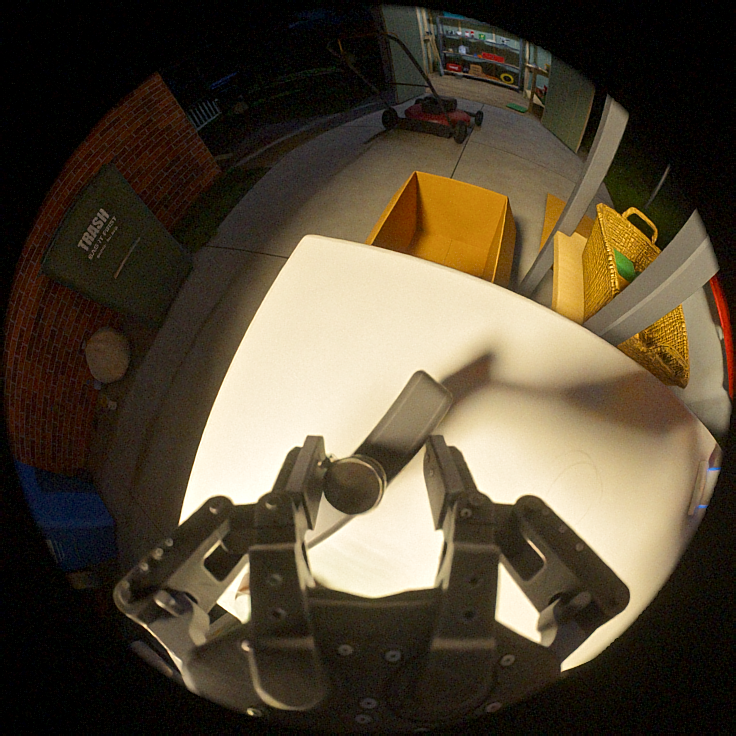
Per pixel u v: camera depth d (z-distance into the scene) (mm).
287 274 254
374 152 1367
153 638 224
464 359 207
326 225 1209
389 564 173
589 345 190
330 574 176
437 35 1239
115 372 1095
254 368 233
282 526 60
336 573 176
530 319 206
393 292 231
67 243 386
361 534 183
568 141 1199
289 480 81
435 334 216
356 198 1239
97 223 514
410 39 806
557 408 184
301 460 91
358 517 188
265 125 1933
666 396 153
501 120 1439
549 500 165
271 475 206
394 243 765
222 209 1414
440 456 92
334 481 95
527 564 56
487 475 181
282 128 1782
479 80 2082
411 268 235
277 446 211
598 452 165
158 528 932
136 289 946
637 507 133
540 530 51
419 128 1337
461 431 194
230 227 1353
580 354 190
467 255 890
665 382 202
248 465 210
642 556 102
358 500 92
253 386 228
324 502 105
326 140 1517
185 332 1187
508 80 1717
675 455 128
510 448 184
